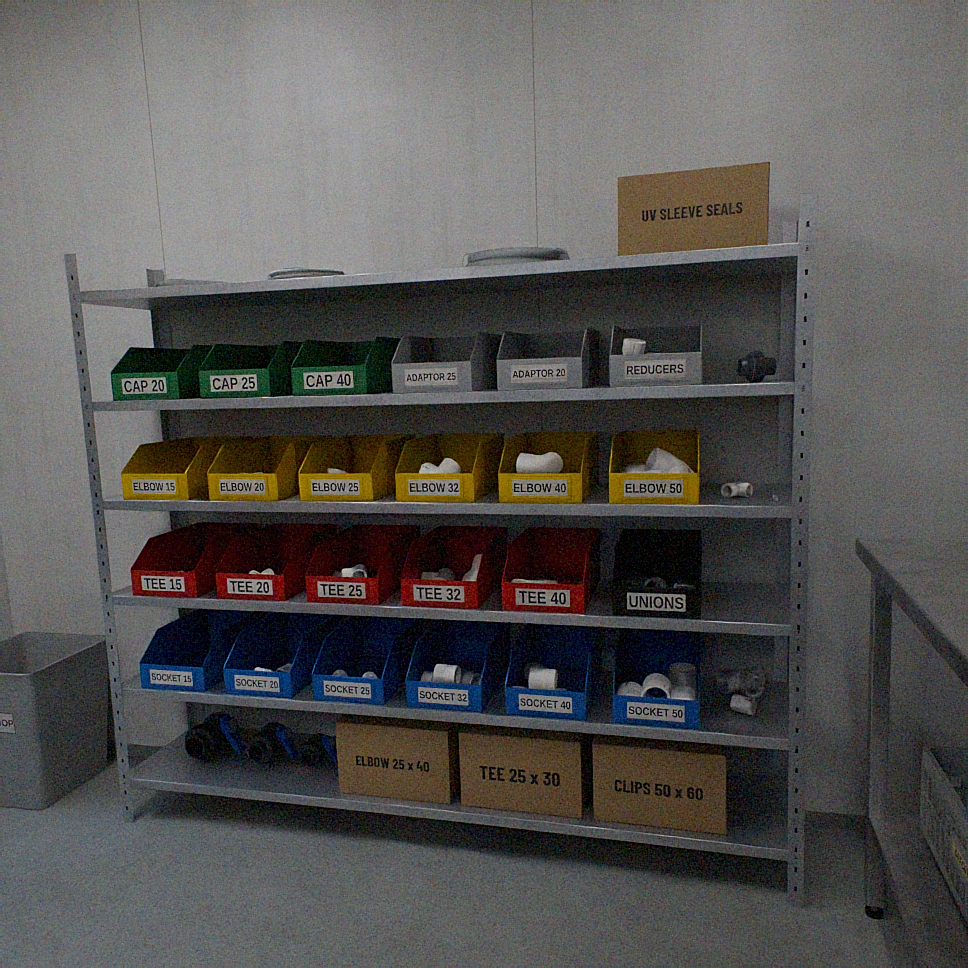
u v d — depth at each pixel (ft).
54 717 8.346
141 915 6.627
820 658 7.313
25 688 8.018
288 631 8.588
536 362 6.367
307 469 7.185
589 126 7.145
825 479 7.079
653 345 7.215
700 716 6.728
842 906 6.442
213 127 8.033
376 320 7.902
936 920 5.073
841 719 7.346
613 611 6.511
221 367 7.468
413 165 7.587
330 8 7.570
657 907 6.479
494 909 6.515
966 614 4.218
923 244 6.634
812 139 6.724
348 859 7.248
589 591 6.878
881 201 6.664
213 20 7.872
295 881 6.969
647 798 6.749
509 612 6.705
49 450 9.087
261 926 6.428
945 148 6.501
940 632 3.986
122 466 8.880
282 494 7.200
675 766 6.647
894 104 6.545
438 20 7.340
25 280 8.836
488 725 7.212
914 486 6.911
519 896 6.662
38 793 8.271
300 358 7.056
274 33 7.739
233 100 7.940
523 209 7.391
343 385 6.806
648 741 6.808
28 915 6.702
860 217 6.718
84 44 8.249
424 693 7.036
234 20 7.819
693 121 6.928
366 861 7.208
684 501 6.242
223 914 6.590
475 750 7.083
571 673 7.722
